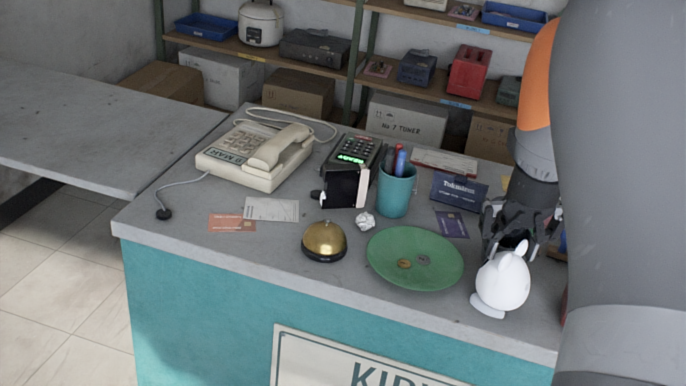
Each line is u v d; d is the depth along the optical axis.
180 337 1.155
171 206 1.073
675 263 0.259
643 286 0.264
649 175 0.278
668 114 0.281
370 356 1.019
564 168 0.331
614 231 0.285
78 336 1.919
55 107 1.340
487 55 2.809
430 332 0.960
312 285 0.956
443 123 2.874
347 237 1.059
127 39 2.810
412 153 1.348
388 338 0.994
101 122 1.307
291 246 1.017
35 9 2.206
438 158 1.341
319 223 1.002
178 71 2.949
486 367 0.962
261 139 1.247
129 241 1.061
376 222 1.109
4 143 1.185
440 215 1.154
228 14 3.311
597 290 0.286
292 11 3.193
